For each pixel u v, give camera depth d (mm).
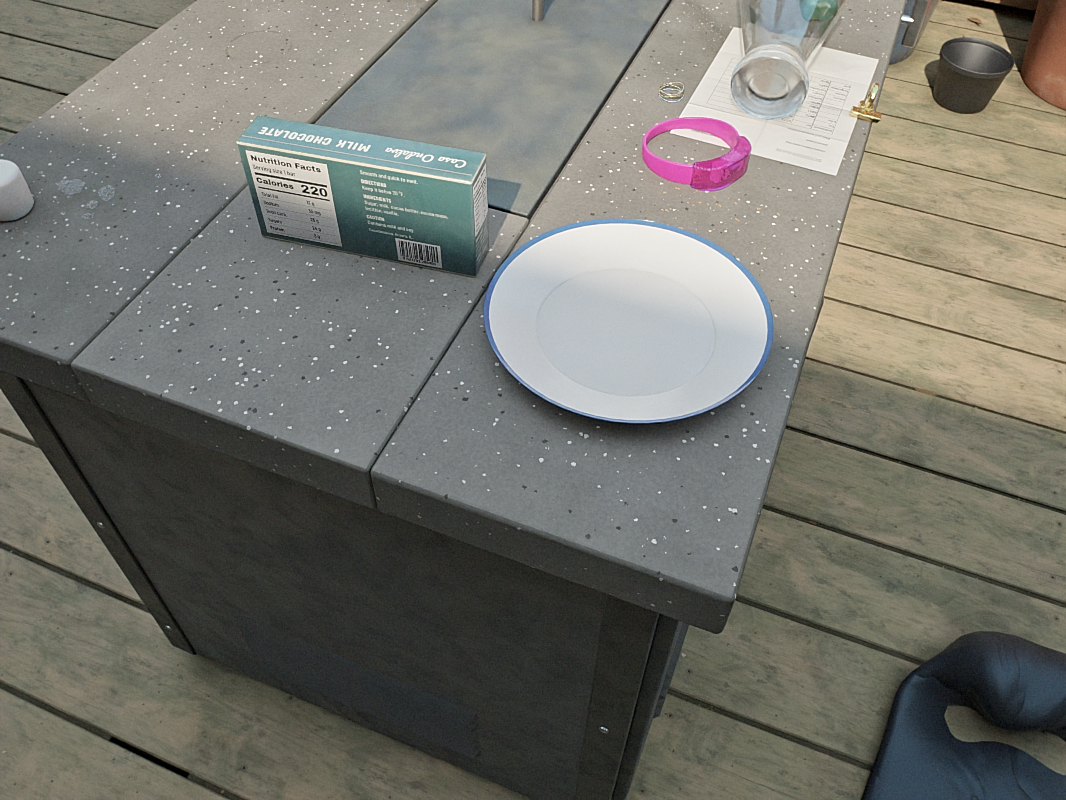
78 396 557
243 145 548
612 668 627
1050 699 954
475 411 509
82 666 1054
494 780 940
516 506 469
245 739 1002
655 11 812
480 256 578
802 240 607
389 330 549
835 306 1458
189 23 789
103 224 611
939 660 1020
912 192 1653
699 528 461
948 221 1600
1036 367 1376
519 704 754
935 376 1362
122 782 970
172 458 668
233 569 787
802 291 575
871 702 1037
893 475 1243
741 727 1017
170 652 1067
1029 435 1290
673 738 1009
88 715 1017
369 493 500
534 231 610
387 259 588
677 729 1015
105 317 554
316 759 989
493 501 470
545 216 621
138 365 529
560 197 634
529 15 804
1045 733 1014
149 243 599
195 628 964
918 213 1614
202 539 764
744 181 649
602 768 780
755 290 549
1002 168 1705
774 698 1039
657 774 983
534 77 738
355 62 748
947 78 1787
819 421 1303
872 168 1699
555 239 580
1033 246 1559
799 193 640
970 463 1257
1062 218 1610
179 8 2074
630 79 735
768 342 520
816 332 1419
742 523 463
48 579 1127
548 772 853
